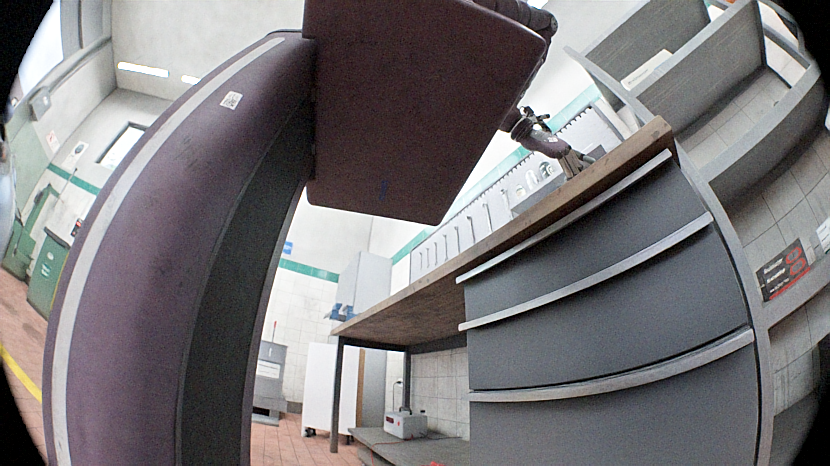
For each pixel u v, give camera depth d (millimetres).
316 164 409
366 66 264
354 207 515
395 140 371
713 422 91
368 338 1640
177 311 99
